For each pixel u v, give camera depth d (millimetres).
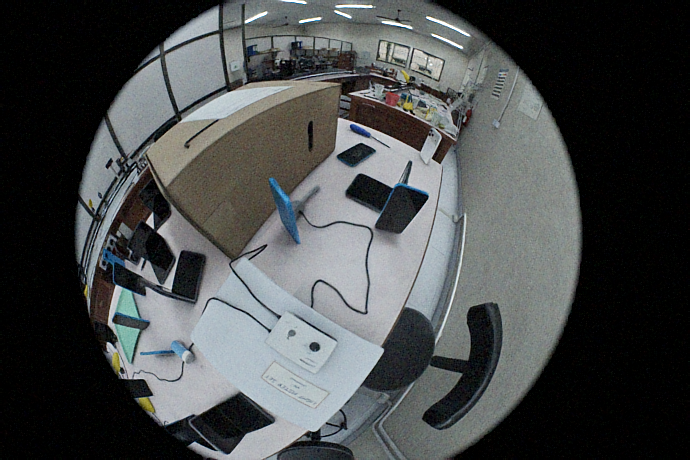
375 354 214
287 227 342
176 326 236
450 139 783
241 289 252
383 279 336
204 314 220
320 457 176
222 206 236
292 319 208
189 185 156
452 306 906
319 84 302
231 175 222
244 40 1383
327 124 390
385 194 433
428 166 541
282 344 189
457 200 1701
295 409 156
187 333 236
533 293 233
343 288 325
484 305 278
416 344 466
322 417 150
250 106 215
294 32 3331
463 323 676
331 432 572
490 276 644
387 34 2593
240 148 208
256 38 1547
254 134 215
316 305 306
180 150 158
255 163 257
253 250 340
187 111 1225
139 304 223
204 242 350
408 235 389
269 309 225
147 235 263
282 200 238
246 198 283
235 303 239
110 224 327
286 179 375
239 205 275
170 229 358
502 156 759
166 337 211
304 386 182
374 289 326
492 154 963
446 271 1255
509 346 230
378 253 363
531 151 315
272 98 234
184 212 169
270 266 337
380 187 444
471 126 1727
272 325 230
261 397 161
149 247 279
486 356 203
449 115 1186
